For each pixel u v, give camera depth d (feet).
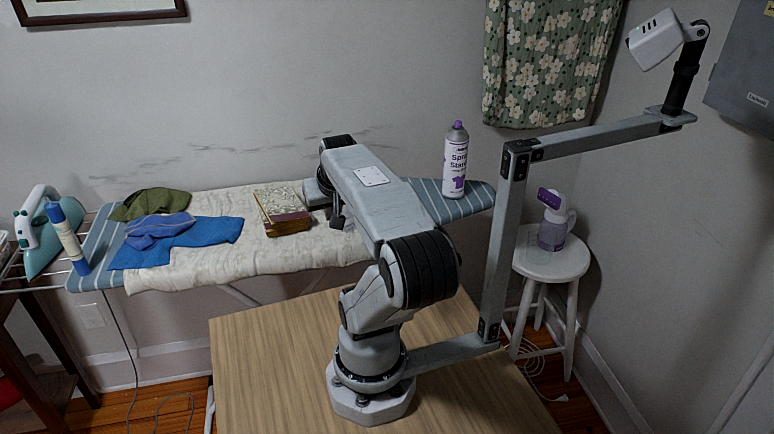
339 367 2.922
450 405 3.080
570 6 4.557
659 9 4.382
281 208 4.336
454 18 4.645
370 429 2.956
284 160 5.131
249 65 4.512
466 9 4.619
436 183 4.987
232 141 4.897
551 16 4.574
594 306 6.031
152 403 6.310
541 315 6.925
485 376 3.249
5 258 4.667
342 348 2.822
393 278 1.627
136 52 4.259
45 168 4.675
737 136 3.768
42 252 4.026
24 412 5.426
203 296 5.947
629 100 4.926
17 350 4.686
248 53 4.450
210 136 4.822
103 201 4.985
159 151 4.805
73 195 4.884
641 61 2.413
